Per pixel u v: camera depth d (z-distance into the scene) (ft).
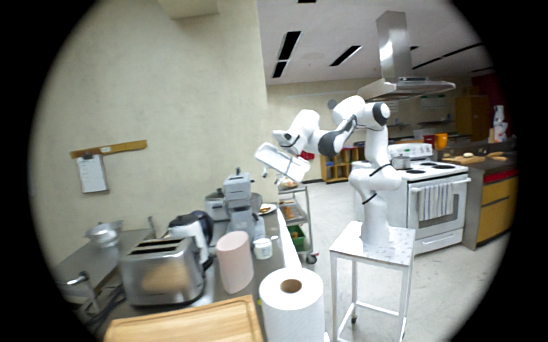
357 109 3.096
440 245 6.966
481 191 6.162
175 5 4.165
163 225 5.423
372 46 10.946
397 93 8.031
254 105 5.191
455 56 12.725
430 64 14.902
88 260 3.649
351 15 7.539
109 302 2.237
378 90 7.426
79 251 4.036
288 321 1.165
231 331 1.690
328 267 7.286
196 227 2.884
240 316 1.853
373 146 3.417
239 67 5.026
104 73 4.725
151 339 1.611
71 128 4.827
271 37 8.974
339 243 3.704
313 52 11.316
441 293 5.165
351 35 9.403
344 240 3.783
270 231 3.891
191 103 5.048
